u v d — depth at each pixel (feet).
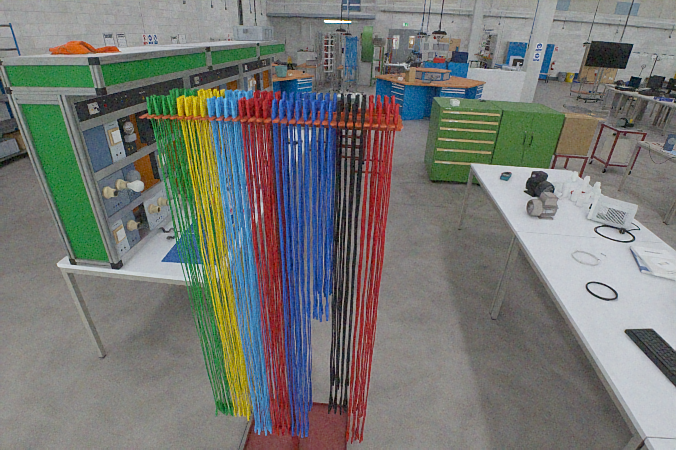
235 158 3.180
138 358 7.377
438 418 6.416
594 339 4.911
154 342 7.780
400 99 27.893
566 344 8.045
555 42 61.326
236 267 3.759
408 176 17.340
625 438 6.065
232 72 10.192
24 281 9.433
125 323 8.245
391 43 58.143
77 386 6.708
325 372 7.255
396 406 6.617
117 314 8.494
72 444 5.729
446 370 7.367
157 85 6.731
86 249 5.965
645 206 15.113
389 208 14.128
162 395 6.644
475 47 61.876
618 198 15.798
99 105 5.317
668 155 13.666
